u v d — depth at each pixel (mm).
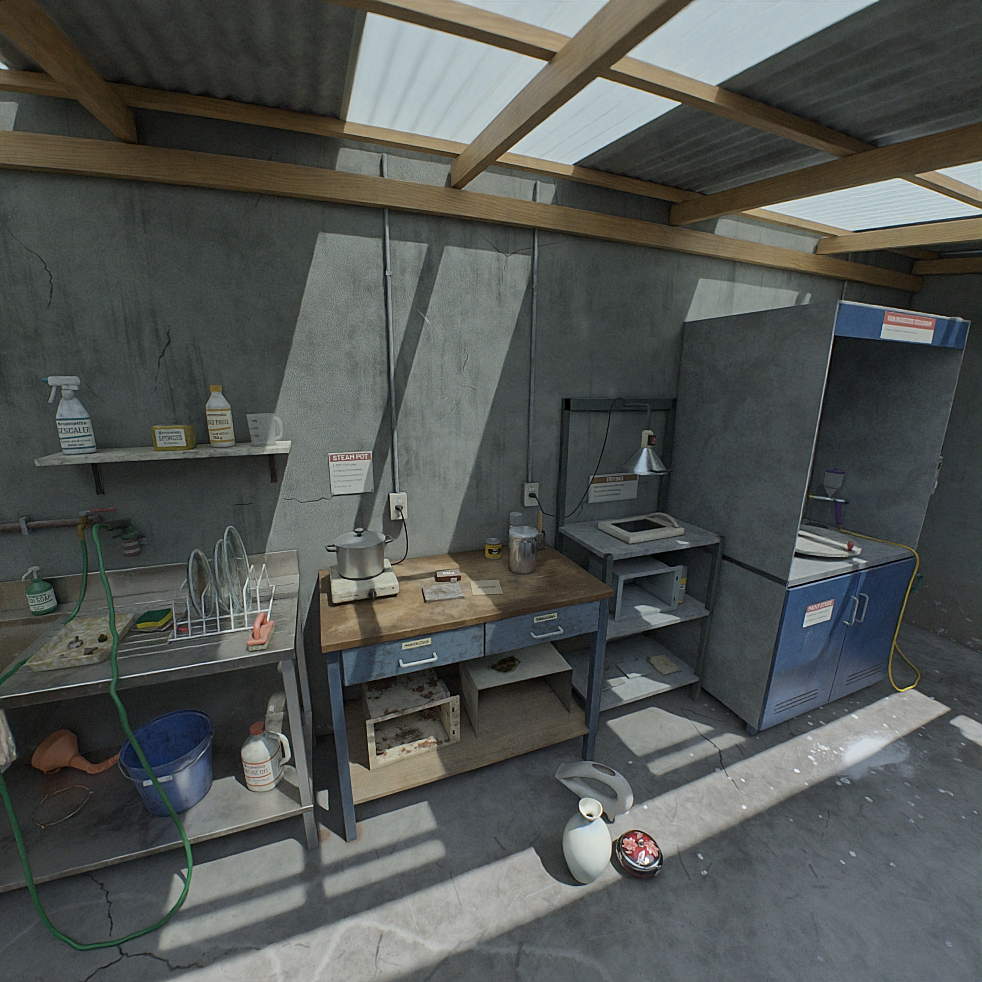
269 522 1819
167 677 1252
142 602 1629
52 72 943
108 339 1487
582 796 1742
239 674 1918
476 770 1950
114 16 964
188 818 1479
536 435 2166
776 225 2397
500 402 2059
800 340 1763
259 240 1578
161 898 1410
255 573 1834
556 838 1648
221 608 1606
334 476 1866
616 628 2080
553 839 1644
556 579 1866
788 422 1842
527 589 1774
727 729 2180
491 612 1594
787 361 1822
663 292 2235
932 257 2772
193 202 1482
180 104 1317
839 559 2132
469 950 1300
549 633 1667
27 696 1132
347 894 1448
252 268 1591
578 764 1745
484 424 2057
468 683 1978
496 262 1902
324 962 1262
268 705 1999
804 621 1991
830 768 1936
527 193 1879
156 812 1470
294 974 1230
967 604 2822
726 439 2141
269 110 1402
